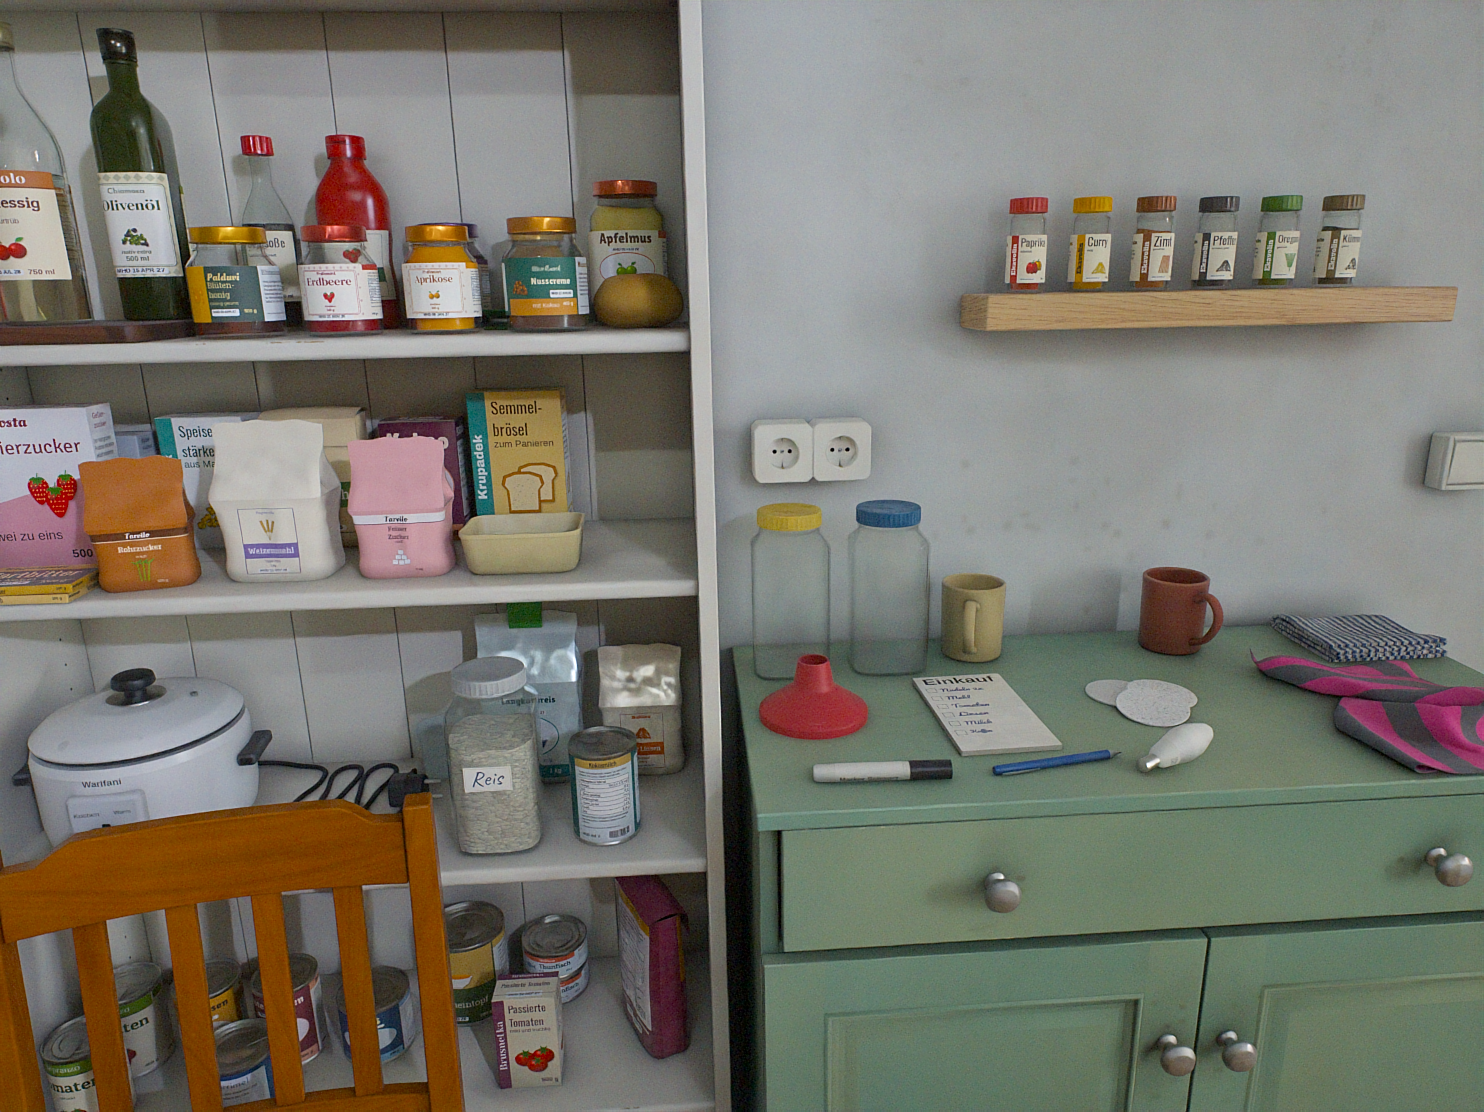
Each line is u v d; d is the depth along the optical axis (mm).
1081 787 924
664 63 1096
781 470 1209
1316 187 1209
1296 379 1273
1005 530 1300
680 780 1226
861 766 937
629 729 1221
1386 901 965
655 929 1160
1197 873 941
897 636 1330
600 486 1218
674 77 1100
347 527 1111
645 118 1109
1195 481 1300
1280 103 1180
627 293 974
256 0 1012
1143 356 1250
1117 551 1319
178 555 973
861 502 1276
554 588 966
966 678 1165
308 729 1279
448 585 969
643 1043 1226
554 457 1123
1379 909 967
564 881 1362
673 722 1223
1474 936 984
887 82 1143
